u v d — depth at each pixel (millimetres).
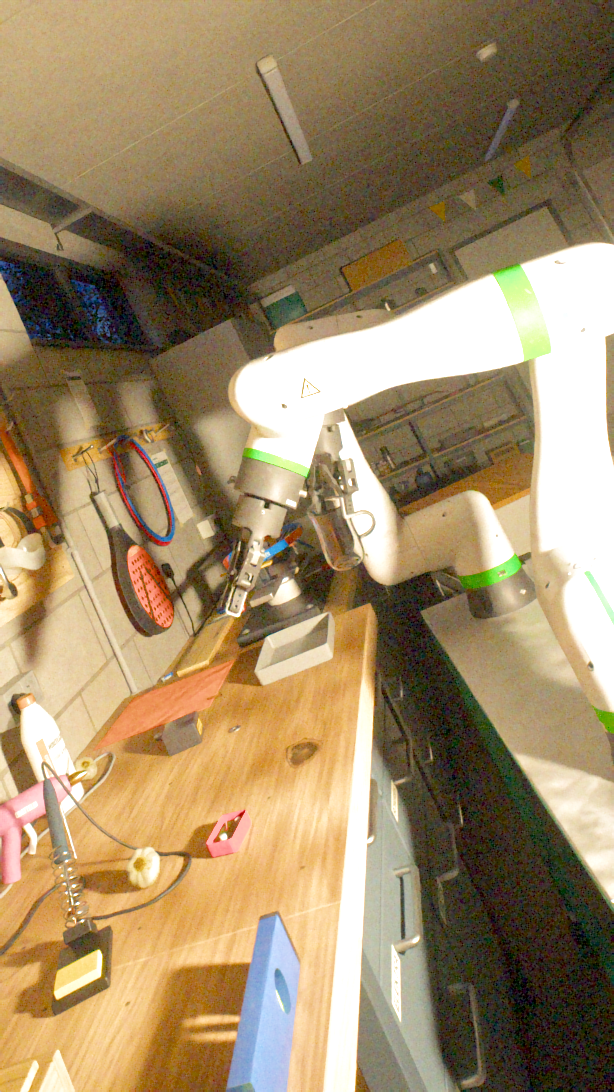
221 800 1224
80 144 3176
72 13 2314
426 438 7564
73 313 3373
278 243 6718
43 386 2534
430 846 1550
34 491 2014
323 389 1050
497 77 4885
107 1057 782
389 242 7686
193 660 2278
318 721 1351
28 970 1002
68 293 3393
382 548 1759
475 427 7150
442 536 1723
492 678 1411
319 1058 664
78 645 1996
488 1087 1180
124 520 2627
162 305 4578
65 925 989
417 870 1228
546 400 1147
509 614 1668
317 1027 698
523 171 7330
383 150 5341
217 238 5624
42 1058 586
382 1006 935
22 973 1002
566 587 972
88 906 1091
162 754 1540
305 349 1072
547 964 1824
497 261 7442
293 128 3929
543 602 1047
